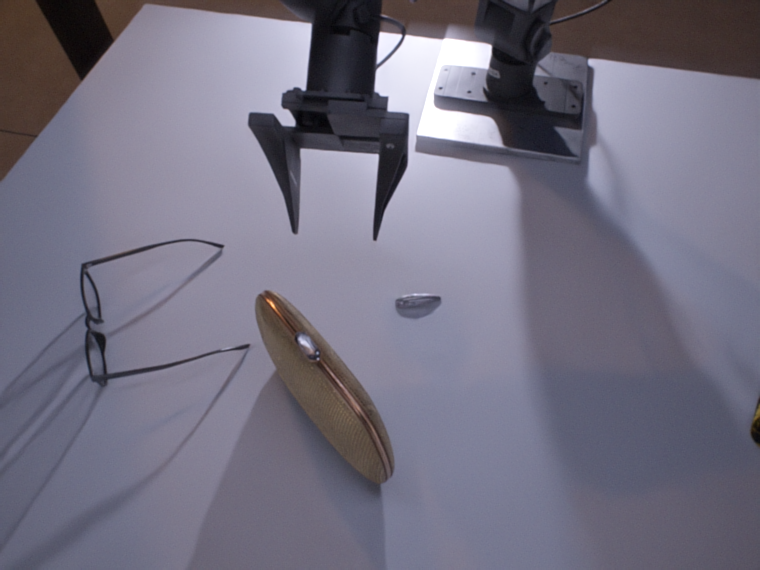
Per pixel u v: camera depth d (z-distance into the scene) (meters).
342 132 0.451
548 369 0.566
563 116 0.743
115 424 0.549
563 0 2.183
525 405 0.547
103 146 0.760
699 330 0.585
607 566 0.469
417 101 0.790
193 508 0.504
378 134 0.448
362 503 0.502
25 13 2.251
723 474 0.506
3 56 2.129
